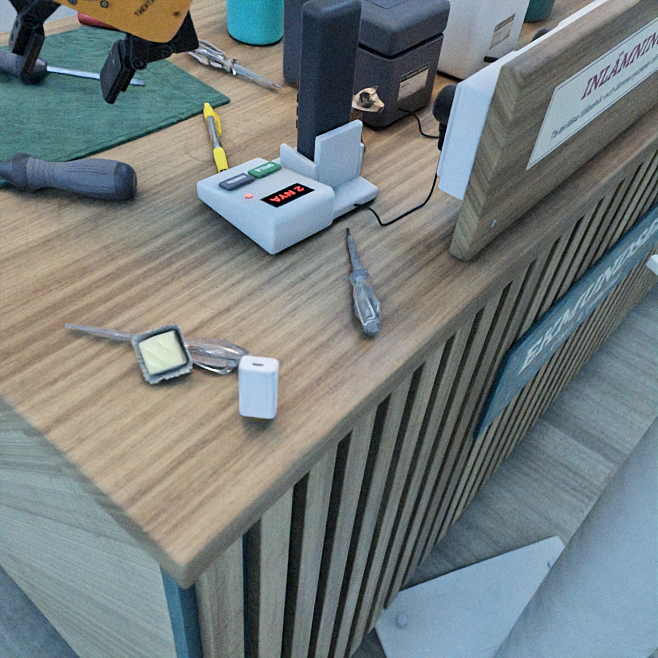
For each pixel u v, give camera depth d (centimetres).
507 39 87.5
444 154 57.5
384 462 68.0
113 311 53.1
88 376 48.5
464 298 57.2
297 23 75.3
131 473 43.3
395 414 62.0
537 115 54.3
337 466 59.8
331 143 60.4
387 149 73.1
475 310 59.8
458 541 141.7
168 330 48.9
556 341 107.4
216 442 45.3
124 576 58.1
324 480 55.8
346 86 59.2
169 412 46.7
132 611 63.8
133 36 51.1
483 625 129.5
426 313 55.5
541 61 49.5
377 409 60.4
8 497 77.5
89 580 70.9
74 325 50.7
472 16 79.2
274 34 87.3
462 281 58.7
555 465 156.7
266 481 43.5
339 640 99.2
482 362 79.0
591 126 67.4
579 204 68.4
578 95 59.2
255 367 42.2
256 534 51.4
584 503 150.6
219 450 44.9
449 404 78.6
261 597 58.9
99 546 58.7
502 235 63.7
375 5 70.0
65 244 58.2
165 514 41.5
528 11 97.1
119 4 47.8
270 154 70.7
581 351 148.9
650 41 66.7
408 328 54.2
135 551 50.8
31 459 58.2
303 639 80.2
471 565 137.2
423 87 76.7
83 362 49.3
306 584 68.6
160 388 48.1
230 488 43.0
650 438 72.6
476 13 78.7
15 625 125.7
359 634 110.8
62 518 63.2
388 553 97.3
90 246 58.3
